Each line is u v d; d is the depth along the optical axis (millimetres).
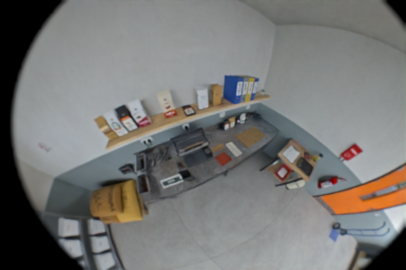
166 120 656
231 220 822
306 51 523
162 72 522
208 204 1060
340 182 452
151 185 586
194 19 298
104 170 485
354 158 334
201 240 461
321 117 747
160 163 831
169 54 448
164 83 595
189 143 842
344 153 468
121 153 638
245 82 778
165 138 973
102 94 269
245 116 1502
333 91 500
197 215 863
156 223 540
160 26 234
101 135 381
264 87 1379
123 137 452
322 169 794
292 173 1394
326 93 589
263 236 494
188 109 773
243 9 304
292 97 1034
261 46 765
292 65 793
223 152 1036
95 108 261
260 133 1332
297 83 873
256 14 372
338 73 354
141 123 547
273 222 697
